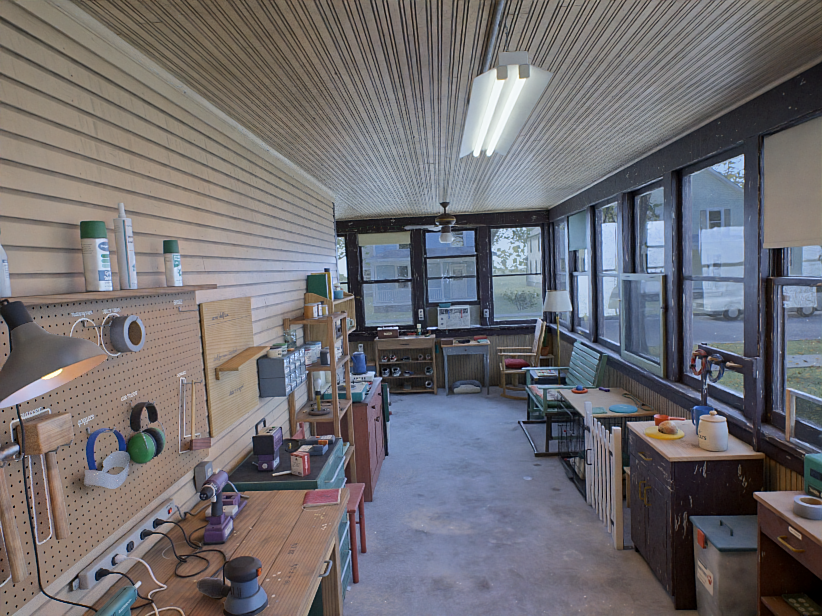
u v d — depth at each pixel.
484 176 4.950
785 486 2.688
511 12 1.760
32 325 1.104
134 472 1.769
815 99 2.346
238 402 2.713
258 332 3.113
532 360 7.583
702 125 3.327
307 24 1.773
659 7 1.782
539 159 4.263
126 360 1.753
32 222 1.420
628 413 4.107
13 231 1.350
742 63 2.339
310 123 2.935
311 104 2.609
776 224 2.684
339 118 2.876
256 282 3.111
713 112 3.124
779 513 2.068
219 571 1.720
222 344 2.548
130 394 1.767
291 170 3.957
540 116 3.020
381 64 2.148
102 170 1.724
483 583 3.137
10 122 1.354
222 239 2.652
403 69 2.212
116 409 1.688
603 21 1.860
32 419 1.343
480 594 3.033
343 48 1.978
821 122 2.341
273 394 3.077
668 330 3.986
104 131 1.742
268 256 3.360
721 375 2.920
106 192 1.740
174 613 1.513
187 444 2.139
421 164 4.227
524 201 7.044
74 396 1.499
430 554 3.484
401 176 4.730
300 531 1.961
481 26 1.851
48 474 1.335
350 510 3.151
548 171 4.836
